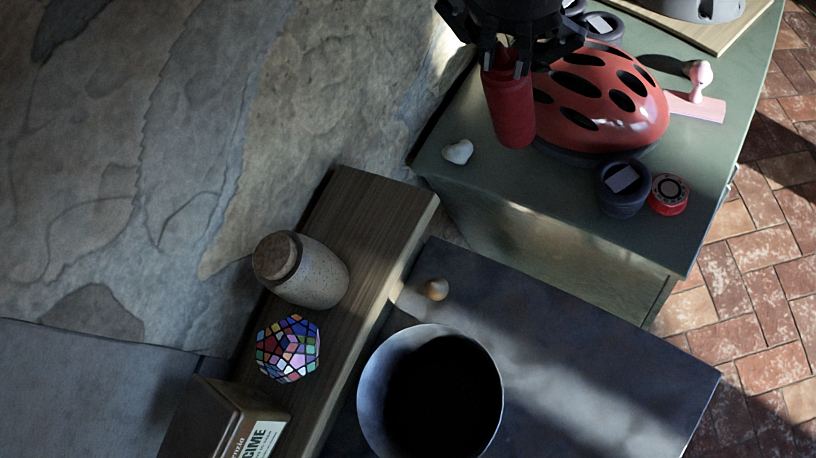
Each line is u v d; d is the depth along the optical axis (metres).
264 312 0.573
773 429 1.339
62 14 0.163
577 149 0.565
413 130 0.666
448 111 0.663
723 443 1.390
